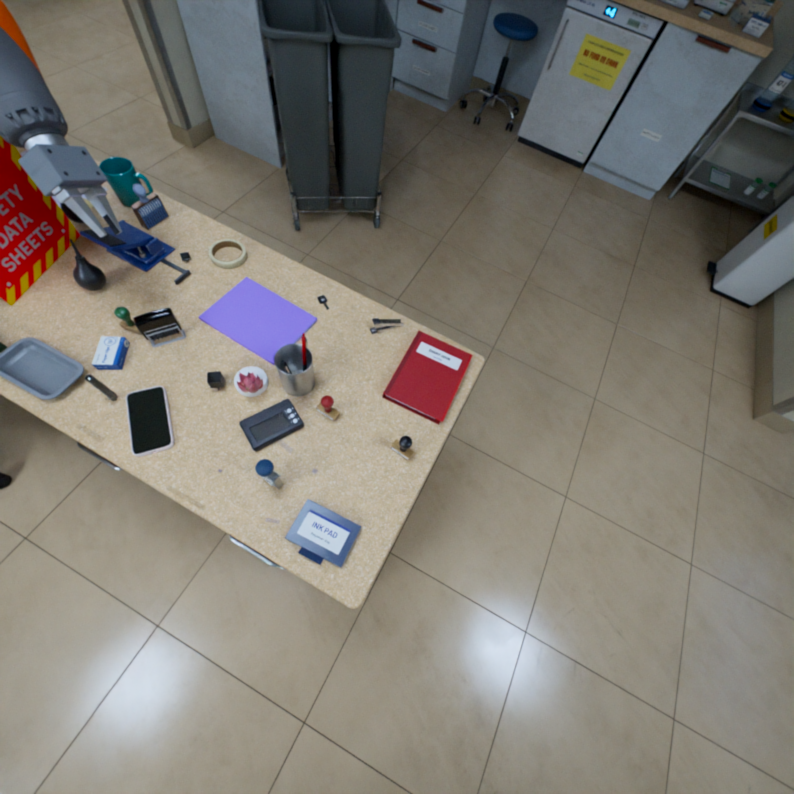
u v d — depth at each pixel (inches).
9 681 44.70
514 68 116.24
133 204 39.68
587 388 75.91
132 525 53.89
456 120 116.04
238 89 82.67
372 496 29.55
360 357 35.28
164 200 41.12
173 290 35.89
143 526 54.02
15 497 53.52
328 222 87.78
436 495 61.80
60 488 54.82
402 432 32.38
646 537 63.34
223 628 49.83
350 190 79.63
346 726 46.96
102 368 31.11
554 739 49.17
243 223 83.97
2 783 40.92
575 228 99.34
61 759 42.34
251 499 28.25
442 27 100.17
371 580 26.85
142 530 53.78
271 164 94.58
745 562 63.67
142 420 29.45
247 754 44.58
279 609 51.64
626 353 81.63
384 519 28.88
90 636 47.61
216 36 75.76
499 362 75.92
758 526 67.05
